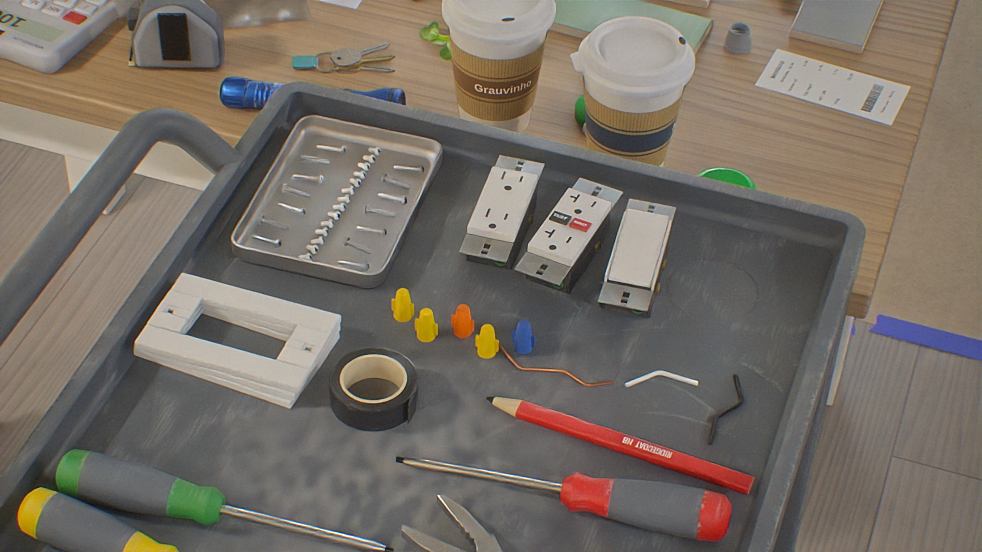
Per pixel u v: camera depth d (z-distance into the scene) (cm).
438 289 127.9
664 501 111.4
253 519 111.7
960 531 223.5
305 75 161.0
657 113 144.7
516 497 114.9
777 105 159.9
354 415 117.7
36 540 111.5
